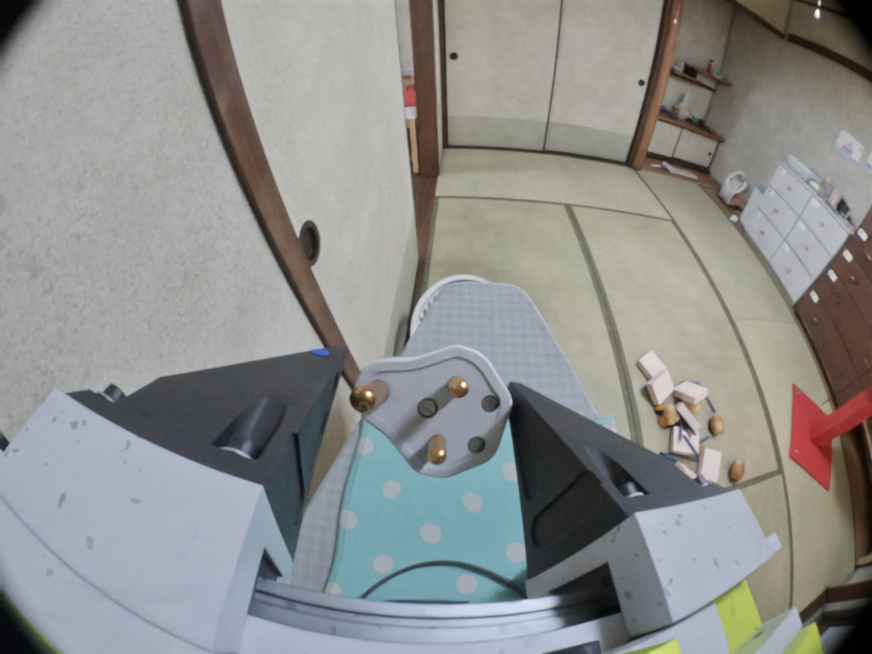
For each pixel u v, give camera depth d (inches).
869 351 22.40
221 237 7.89
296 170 13.96
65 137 2.25
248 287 9.55
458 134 93.55
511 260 61.50
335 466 10.21
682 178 90.82
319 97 14.70
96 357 3.88
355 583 7.66
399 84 33.60
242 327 9.32
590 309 53.38
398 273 42.54
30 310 2.26
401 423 3.59
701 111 87.29
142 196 4.73
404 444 3.55
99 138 3.08
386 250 34.83
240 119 7.22
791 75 33.72
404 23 95.31
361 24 17.90
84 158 2.89
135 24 2.48
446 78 77.69
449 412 3.60
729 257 62.87
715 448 35.43
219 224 7.71
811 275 42.32
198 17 3.93
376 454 10.41
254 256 9.74
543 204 74.14
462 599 7.33
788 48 28.35
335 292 20.86
